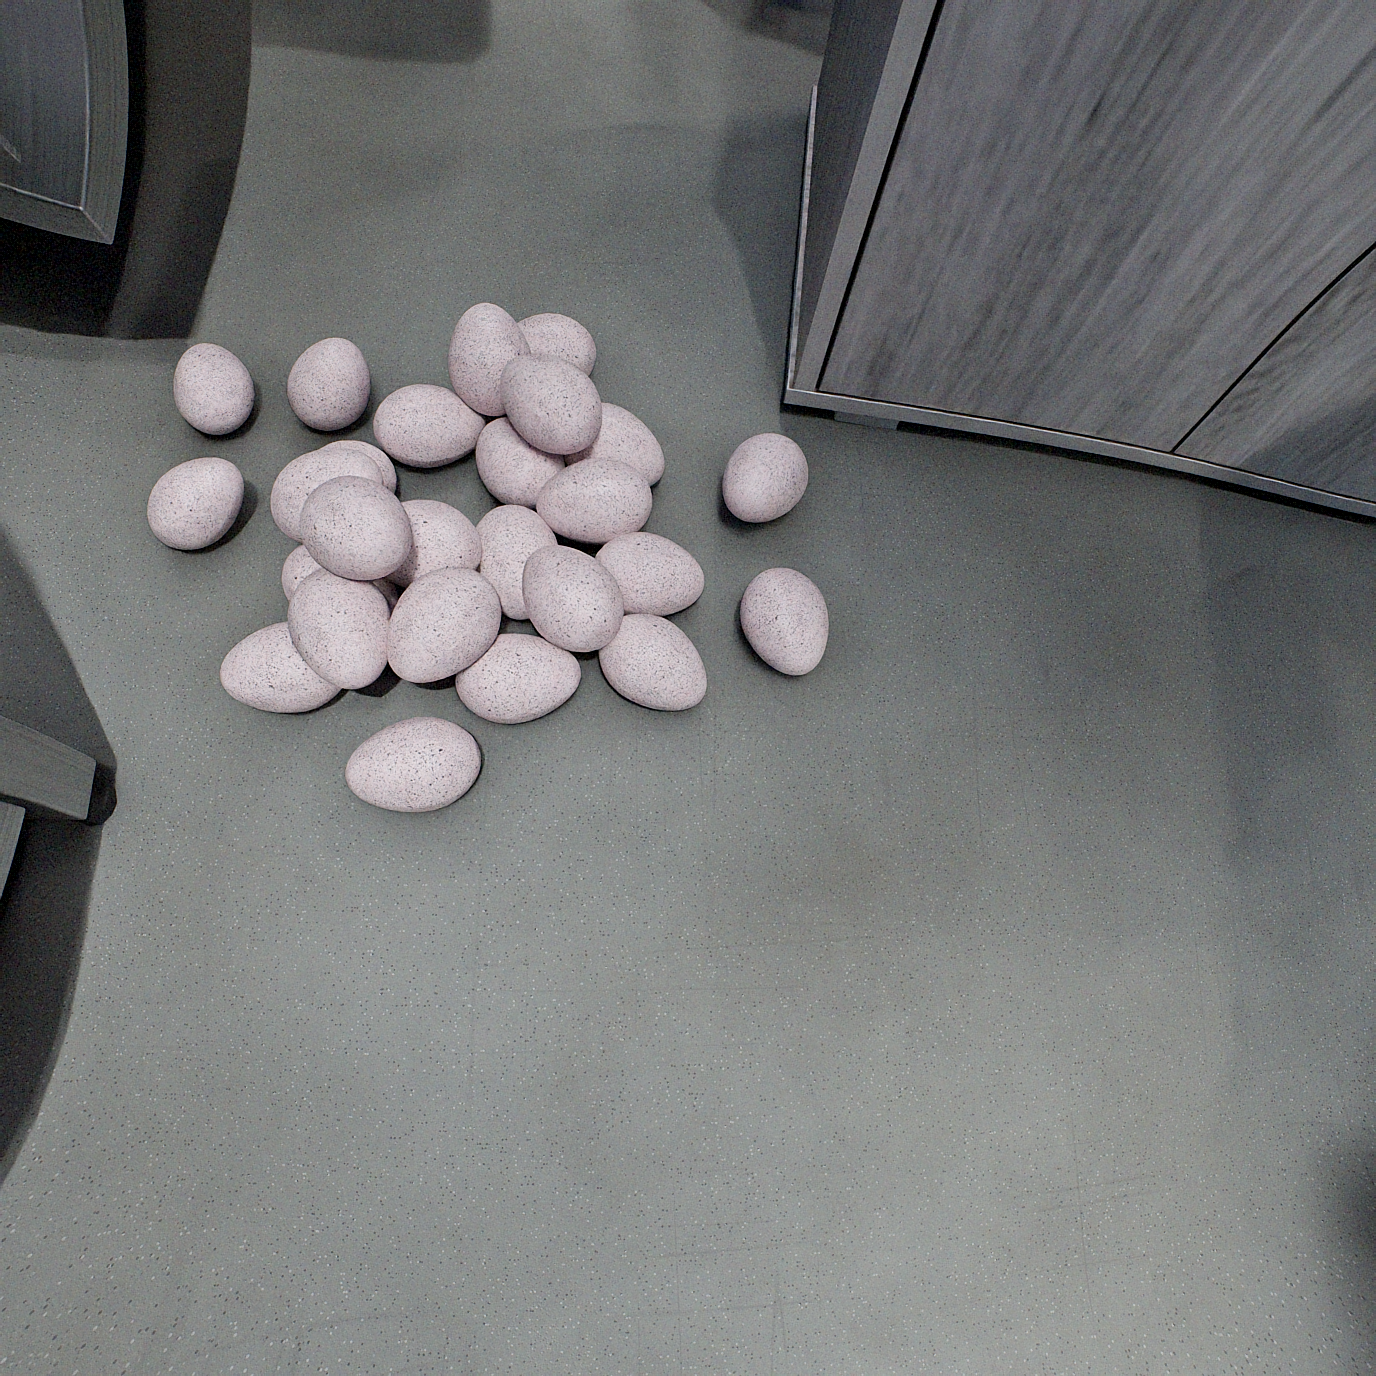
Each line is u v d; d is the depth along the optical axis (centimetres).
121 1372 43.2
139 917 50.0
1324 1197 51.8
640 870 54.4
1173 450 65.9
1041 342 56.9
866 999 53.3
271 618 57.4
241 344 64.6
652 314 69.3
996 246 49.7
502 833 54.3
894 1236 48.7
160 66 73.2
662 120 77.9
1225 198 43.9
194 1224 44.9
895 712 59.9
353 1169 46.9
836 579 62.9
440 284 68.3
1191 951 56.4
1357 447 61.4
